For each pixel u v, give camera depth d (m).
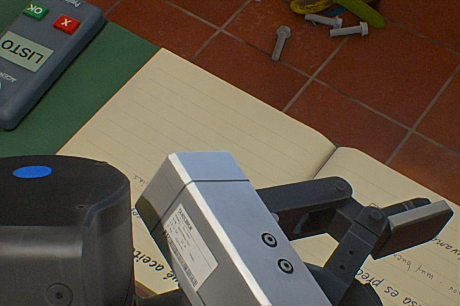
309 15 2.202
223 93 0.896
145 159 0.854
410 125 2.045
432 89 2.102
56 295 0.229
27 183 0.266
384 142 2.020
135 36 0.960
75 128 0.894
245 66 2.146
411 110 2.068
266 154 0.855
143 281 0.783
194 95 0.895
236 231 0.271
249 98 0.893
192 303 0.276
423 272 0.778
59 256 0.225
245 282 0.260
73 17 0.941
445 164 1.985
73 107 0.908
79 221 0.238
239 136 0.867
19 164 0.284
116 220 0.257
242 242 0.269
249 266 0.263
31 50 0.915
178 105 0.889
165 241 0.283
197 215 0.273
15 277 0.227
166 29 2.214
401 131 2.036
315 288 0.271
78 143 0.865
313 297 0.268
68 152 0.859
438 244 0.794
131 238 0.269
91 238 0.240
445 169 1.977
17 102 0.882
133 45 0.953
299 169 0.848
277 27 2.213
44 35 0.928
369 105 2.078
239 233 0.271
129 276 0.268
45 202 0.251
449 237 0.797
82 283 0.227
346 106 2.077
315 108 2.074
